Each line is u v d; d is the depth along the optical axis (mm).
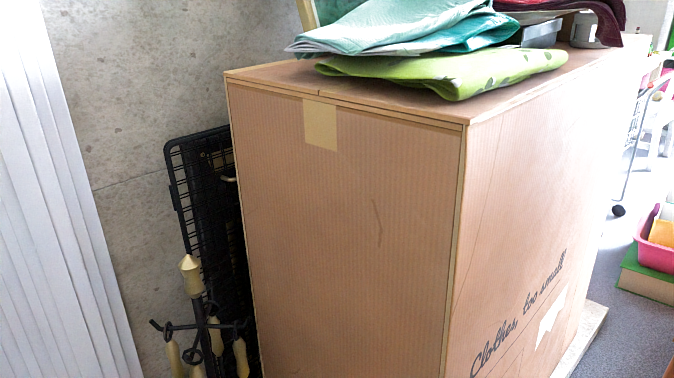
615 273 1397
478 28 488
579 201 746
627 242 1553
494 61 431
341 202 517
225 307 839
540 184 564
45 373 605
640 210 1756
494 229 486
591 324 1142
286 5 779
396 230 473
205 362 627
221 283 772
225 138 715
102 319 657
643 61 817
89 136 610
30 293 560
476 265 476
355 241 523
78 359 628
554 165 586
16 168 512
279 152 566
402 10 572
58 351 605
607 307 1198
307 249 594
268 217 633
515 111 440
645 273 1269
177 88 680
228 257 771
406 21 556
